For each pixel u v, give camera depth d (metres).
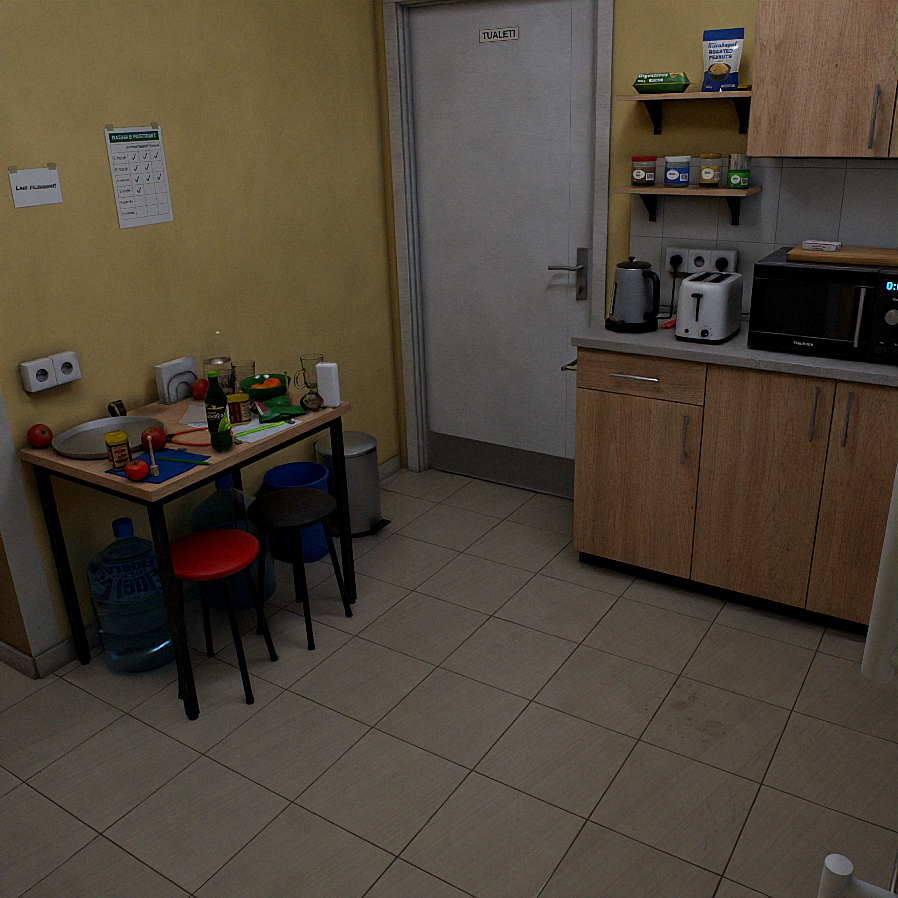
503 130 3.353
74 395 2.595
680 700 2.465
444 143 3.517
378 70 3.505
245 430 2.538
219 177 2.917
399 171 3.597
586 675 2.592
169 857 1.988
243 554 2.427
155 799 2.163
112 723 2.447
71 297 2.528
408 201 3.645
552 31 3.116
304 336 3.421
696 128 2.895
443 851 1.984
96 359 2.638
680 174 2.826
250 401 2.801
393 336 3.923
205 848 2.011
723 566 2.851
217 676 2.645
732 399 2.647
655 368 2.754
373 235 3.675
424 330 3.889
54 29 2.332
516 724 2.394
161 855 1.994
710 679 2.550
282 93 3.090
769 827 2.013
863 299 2.370
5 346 2.382
